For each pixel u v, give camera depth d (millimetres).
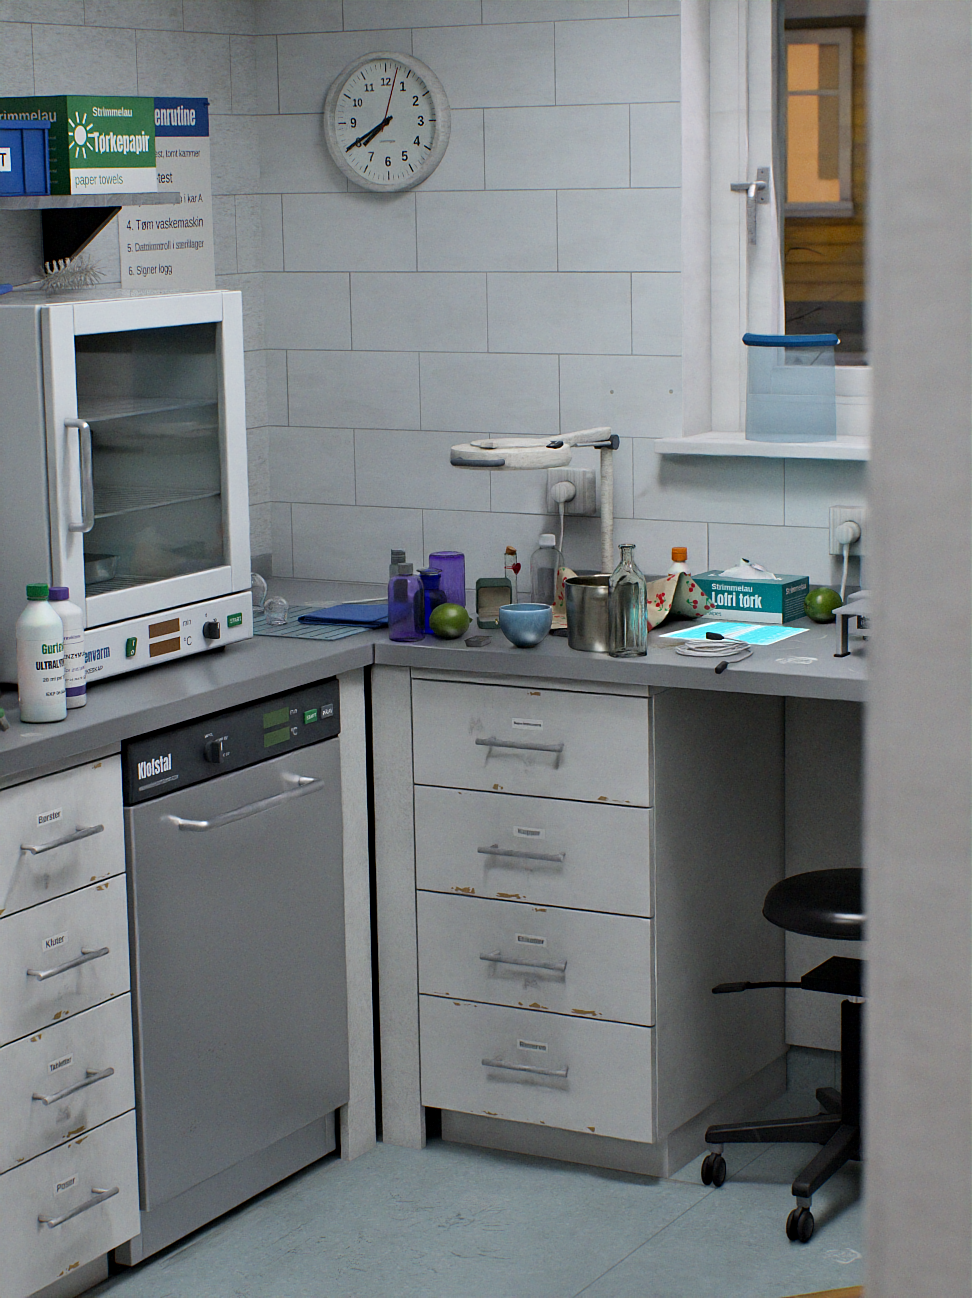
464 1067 4882
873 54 1171
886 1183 1239
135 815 4268
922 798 1202
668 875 4704
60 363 4292
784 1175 4796
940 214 1158
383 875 4905
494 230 5255
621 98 5087
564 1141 4881
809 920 4520
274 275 5508
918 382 1174
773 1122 4730
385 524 5472
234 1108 4558
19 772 4030
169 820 4347
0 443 4346
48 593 4152
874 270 1185
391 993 4935
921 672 1193
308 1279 4385
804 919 4526
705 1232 4547
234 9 5378
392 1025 4945
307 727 4672
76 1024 4187
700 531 5144
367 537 5497
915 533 1185
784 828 5124
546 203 5194
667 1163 4787
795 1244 4489
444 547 5415
